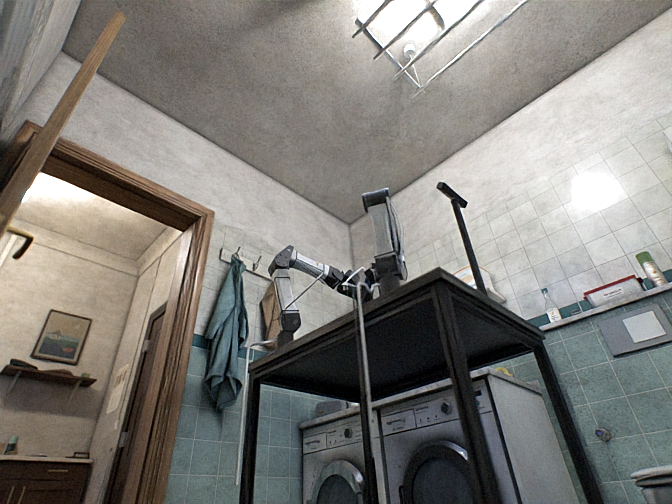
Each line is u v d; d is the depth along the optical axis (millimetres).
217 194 2729
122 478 2816
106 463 3160
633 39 2423
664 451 1496
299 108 2738
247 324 2251
